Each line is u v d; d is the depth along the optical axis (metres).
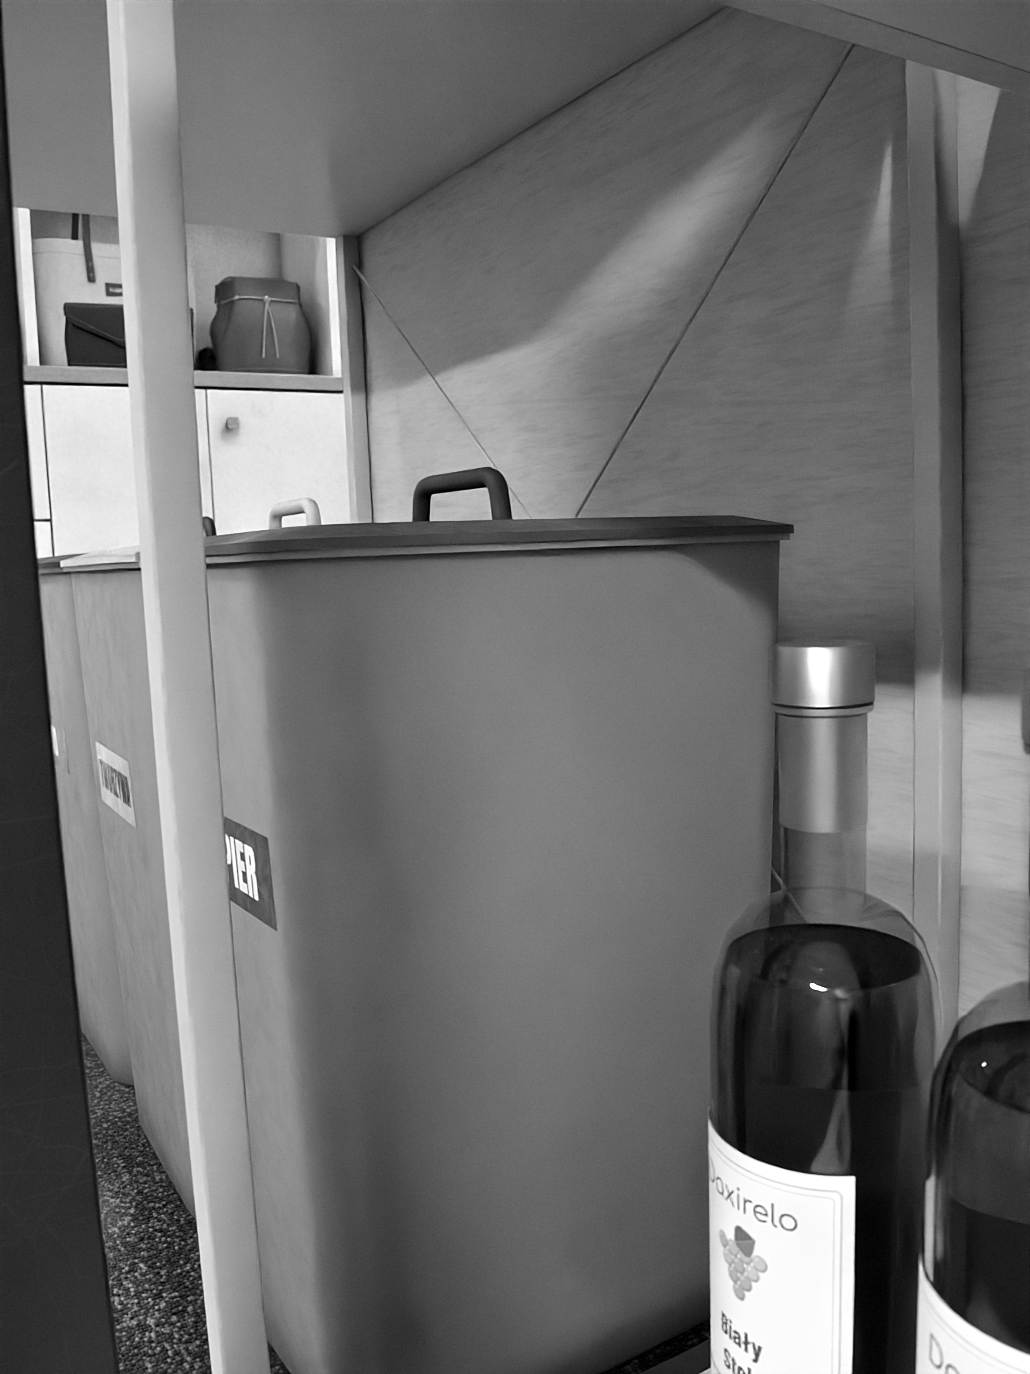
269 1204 0.669
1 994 0.309
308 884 0.557
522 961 0.608
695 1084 0.690
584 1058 0.639
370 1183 0.576
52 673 1.092
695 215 0.892
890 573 0.764
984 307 0.682
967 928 0.736
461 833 0.579
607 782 0.627
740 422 0.873
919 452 0.704
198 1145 0.485
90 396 2.248
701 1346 0.498
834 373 0.788
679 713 0.651
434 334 1.273
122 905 0.935
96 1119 1.028
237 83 0.934
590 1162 0.649
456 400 1.244
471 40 0.876
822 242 0.785
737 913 0.694
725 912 0.688
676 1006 0.674
